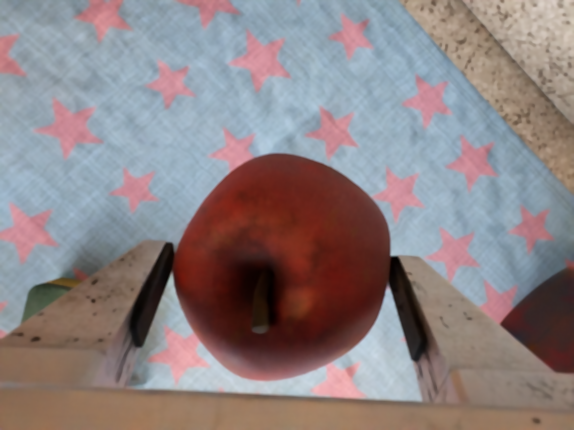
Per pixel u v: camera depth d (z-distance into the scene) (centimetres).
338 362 28.9
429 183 30.0
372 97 29.4
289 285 9.6
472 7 30.1
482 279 30.4
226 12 28.1
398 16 29.8
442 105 30.2
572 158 31.7
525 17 27.6
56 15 26.6
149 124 27.3
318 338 9.3
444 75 30.2
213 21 27.9
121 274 9.9
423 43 30.0
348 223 9.4
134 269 10.1
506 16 28.6
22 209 26.2
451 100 30.3
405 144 29.7
